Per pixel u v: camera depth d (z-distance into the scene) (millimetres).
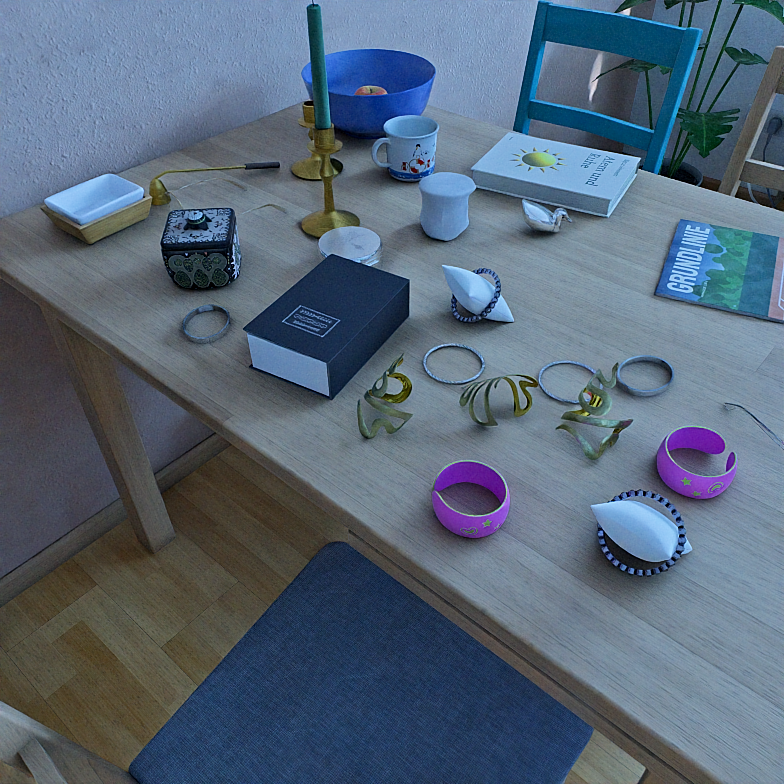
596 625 588
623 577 621
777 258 989
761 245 1014
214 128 1346
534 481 701
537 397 791
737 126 2548
